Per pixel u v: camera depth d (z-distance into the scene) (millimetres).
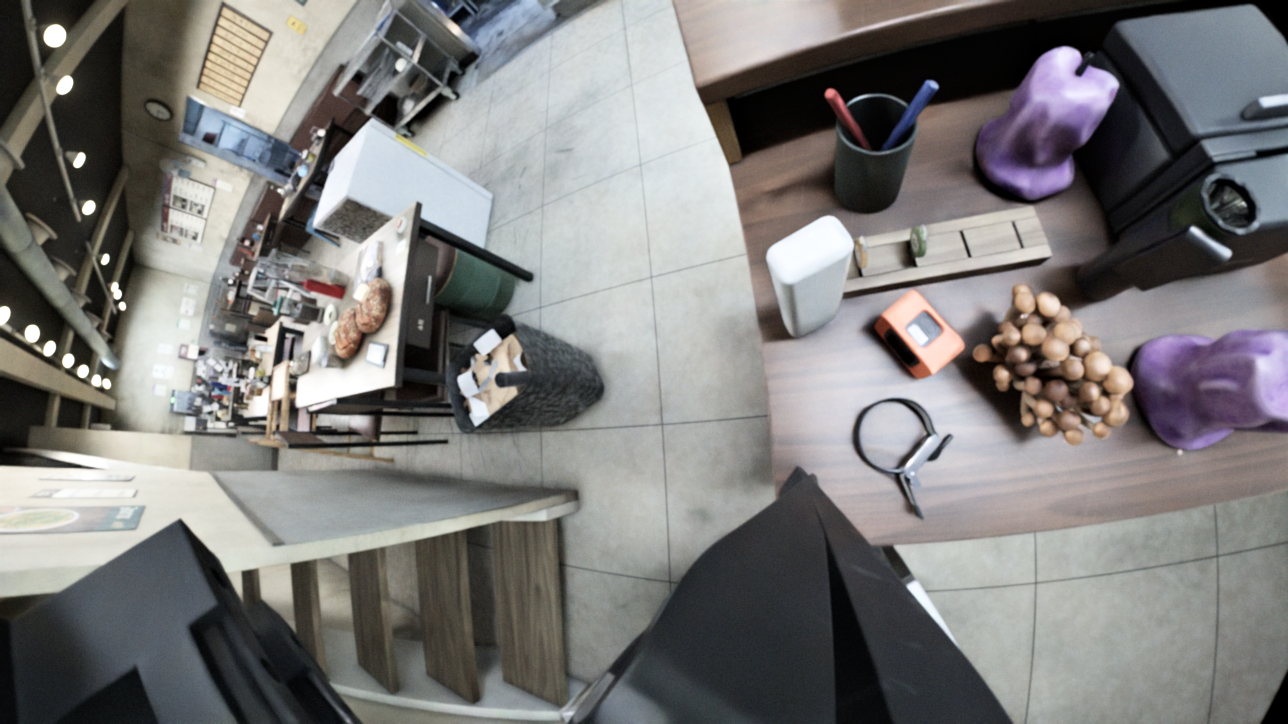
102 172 2180
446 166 1815
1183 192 110
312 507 923
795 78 358
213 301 6107
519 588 1325
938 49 276
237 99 2520
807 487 72
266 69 2343
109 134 2021
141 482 905
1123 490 160
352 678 1160
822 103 342
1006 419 223
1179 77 92
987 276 244
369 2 2069
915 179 285
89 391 2733
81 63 1150
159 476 1093
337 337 1212
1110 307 183
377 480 1694
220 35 1870
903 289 283
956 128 265
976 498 226
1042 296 167
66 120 1262
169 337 5264
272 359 2116
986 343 240
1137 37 105
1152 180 133
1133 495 155
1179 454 137
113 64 1547
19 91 734
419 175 1666
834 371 306
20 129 806
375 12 2164
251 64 2237
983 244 233
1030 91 165
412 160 1625
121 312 4448
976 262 235
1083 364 148
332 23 2148
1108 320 183
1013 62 232
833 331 312
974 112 256
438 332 1402
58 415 2255
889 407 277
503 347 1164
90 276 2658
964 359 248
